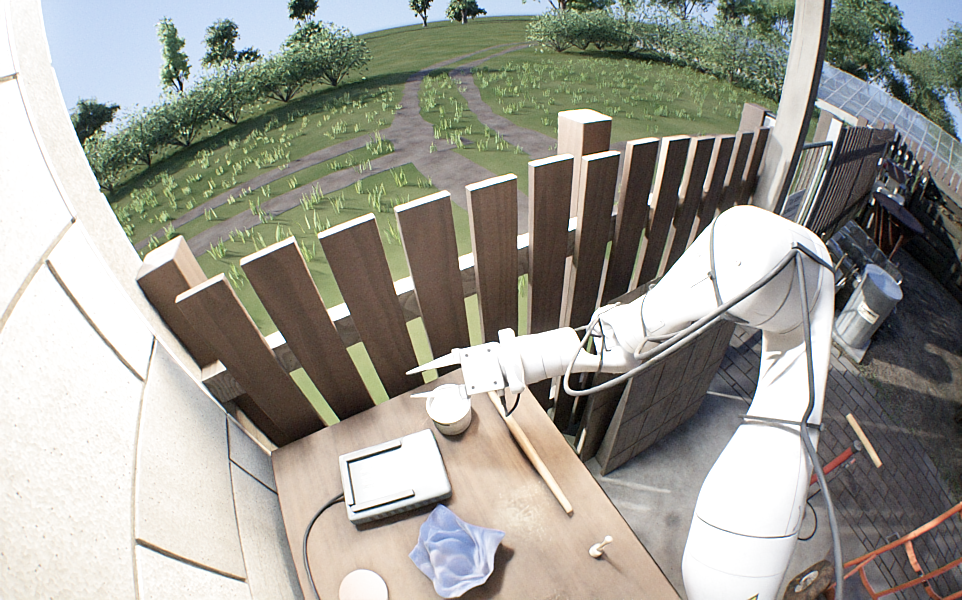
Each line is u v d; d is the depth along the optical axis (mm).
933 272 2170
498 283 805
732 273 220
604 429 1435
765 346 261
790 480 182
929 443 1134
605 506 617
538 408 774
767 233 196
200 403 566
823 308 199
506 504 640
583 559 556
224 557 414
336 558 577
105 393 309
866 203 2308
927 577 385
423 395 604
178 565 305
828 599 862
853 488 1176
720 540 199
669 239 1054
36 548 112
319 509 637
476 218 667
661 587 499
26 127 165
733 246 219
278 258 528
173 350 530
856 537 1004
